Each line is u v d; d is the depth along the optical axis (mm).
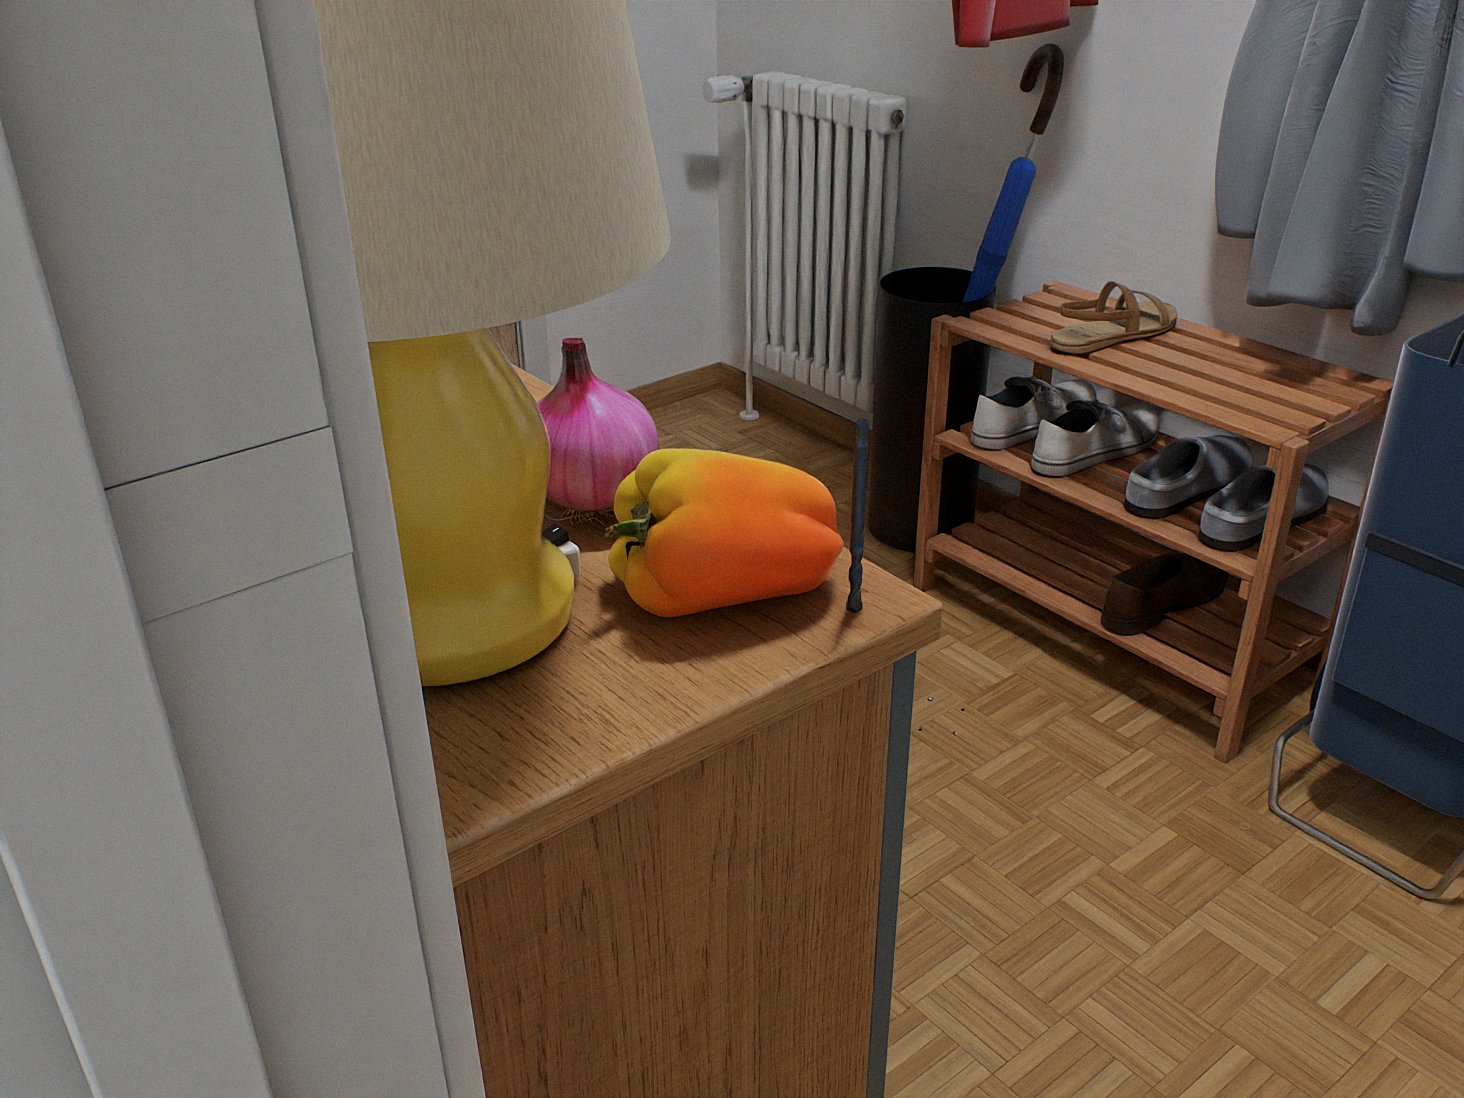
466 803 539
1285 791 1807
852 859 725
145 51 208
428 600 593
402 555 576
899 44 2333
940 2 2231
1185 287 2033
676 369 2998
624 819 590
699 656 631
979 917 1608
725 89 2526
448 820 530
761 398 2976
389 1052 330
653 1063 679
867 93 2334
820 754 667
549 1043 618
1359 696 1642
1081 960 1547
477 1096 366
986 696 2007
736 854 654
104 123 208
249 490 247
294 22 225
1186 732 1924
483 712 593
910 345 2206
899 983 1520
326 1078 319
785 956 720
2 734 220
